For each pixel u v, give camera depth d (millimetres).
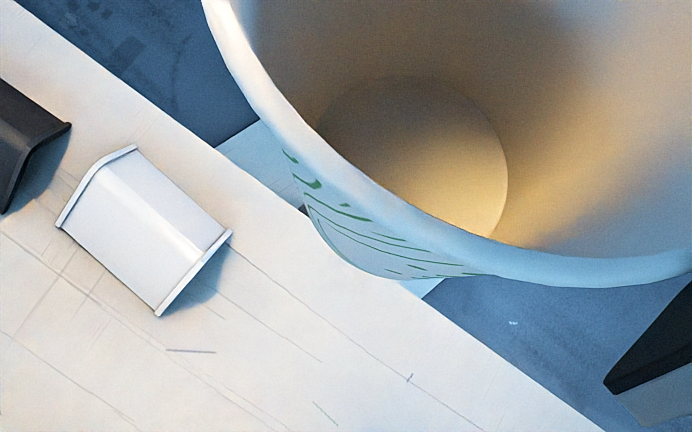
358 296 478
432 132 172
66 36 1321
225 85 1418
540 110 151
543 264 60
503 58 153
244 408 433
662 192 94
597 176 123
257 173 1386
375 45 157
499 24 144
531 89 151
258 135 1406
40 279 407
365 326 475
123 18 1372
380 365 472
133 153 437
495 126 172
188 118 1374
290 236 471
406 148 171
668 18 105
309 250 473
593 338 1599
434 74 172
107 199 398
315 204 109
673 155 99
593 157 128
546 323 1561
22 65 431
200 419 422
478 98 171
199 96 1393
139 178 418
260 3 95
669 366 59
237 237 457
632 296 1670
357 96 172
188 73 1395
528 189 157
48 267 410
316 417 448
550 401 513
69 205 404
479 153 172
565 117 141
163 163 451
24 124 395
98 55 1336
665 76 107
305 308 463
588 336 1595
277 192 1392
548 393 514
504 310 1529
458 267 88
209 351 434
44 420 389
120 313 420
